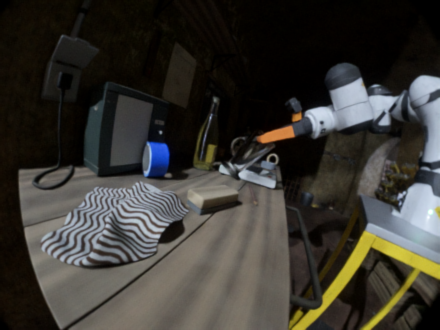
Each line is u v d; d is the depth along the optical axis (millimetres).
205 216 263
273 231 249
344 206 2525
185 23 581
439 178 132
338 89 274
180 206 261
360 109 248
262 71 2064
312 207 2749
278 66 2037
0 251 165
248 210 322
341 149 2559
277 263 169
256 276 145
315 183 2867
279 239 226
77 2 204
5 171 189
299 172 2878
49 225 125
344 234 478
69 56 216
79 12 212
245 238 218
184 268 142
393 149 2270
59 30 207
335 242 1506
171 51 586
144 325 74
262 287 129
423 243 100
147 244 161
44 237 98
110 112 292
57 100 270
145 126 404
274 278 143
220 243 197
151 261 139
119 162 356
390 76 1070
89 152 315
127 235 158
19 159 220
